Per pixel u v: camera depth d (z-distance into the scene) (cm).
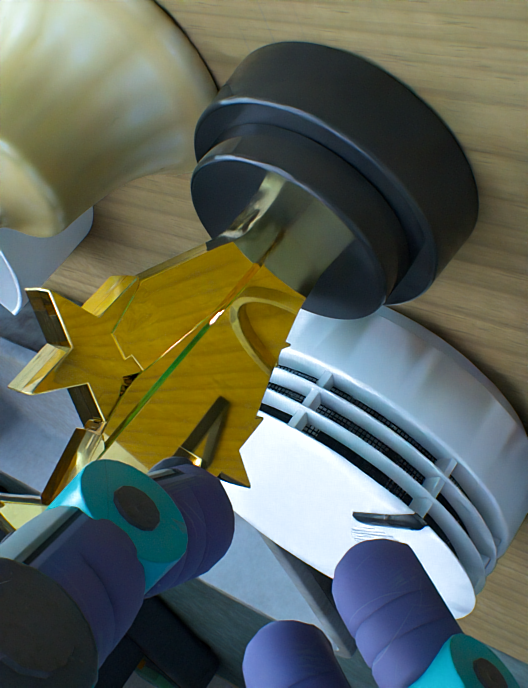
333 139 24.1
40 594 9.9
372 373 31.1
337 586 14.1
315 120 24.0
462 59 22.9
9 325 49.4
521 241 26.7
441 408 31.1
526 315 29.1
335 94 24.2
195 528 13.0
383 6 23.0
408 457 31.1
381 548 14.0
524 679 56.1
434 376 31.4
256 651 14.7
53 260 39.7
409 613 13.4
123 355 23.5
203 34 27.6
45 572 10.4
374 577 13.7
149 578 11.9
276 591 59.0
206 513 13.3
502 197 25.7
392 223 24.9
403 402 30.9
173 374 24.2
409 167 24.2
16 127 27.5
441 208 25.0
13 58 28.2
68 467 23.4
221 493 13.8
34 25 28.2
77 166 28.3
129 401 23.7
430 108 24.7
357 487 30.9
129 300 23.6
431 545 31.2
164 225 37.9
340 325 32.1
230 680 124.7
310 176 24.2
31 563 10.4
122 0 27.4
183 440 24.5
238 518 62.3
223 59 27.9
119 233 40.8
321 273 26.8
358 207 24.3
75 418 66.3
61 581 10.3
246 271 25.6
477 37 22.1
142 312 23.7
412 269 26.5
